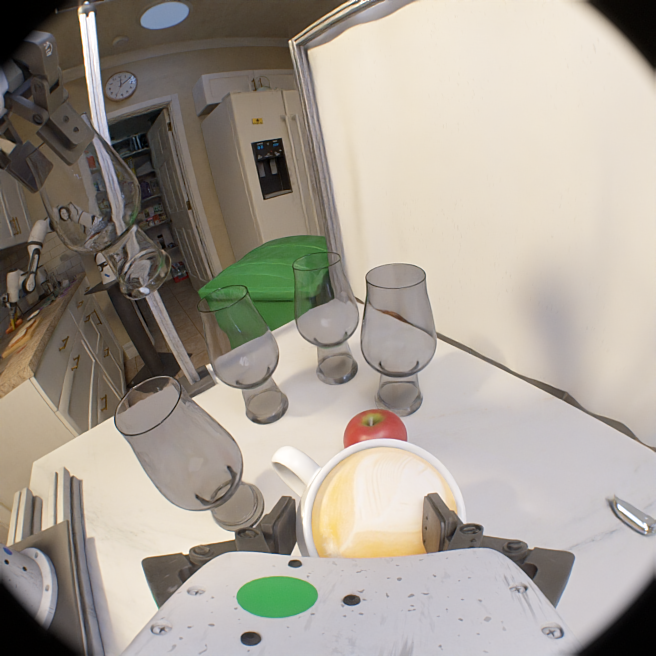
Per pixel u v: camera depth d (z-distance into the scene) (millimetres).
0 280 1019
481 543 79
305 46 357
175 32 1160
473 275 371
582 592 98
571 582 112
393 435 260
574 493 188
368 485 140
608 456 200
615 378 220
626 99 96
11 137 87
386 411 290
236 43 1659
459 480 256
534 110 187
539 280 283
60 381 728
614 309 209
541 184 230
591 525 148
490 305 366
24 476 519
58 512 199
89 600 129
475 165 285
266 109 1524
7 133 82
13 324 921
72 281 1490
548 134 190
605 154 146
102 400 1097
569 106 150
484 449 279
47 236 1398
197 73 1640
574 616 84
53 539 159
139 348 1775
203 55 1572
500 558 53
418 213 397
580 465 211
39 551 133
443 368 406
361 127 386
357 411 370
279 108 1572
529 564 57
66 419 648
